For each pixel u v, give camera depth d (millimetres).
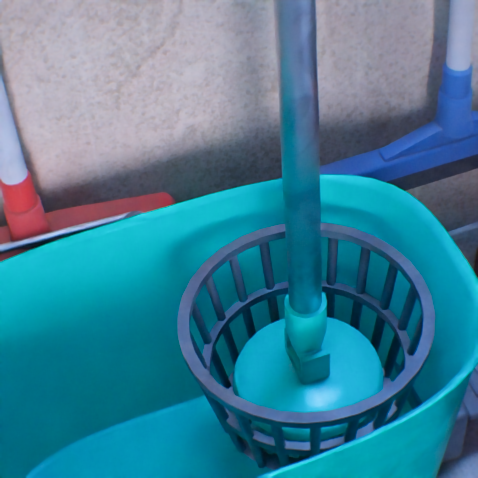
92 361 962
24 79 851
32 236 877
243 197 896
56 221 907
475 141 1005
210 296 880
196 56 897
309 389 850
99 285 907
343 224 925
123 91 895
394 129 1042
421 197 1127
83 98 885
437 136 989
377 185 888
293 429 839
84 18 832
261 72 934
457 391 771
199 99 931
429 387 924
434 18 960
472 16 899
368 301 903
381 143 1049
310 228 738
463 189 1142
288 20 612
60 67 856
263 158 1007
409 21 952
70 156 923
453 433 947
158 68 892
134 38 862
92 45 852
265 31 904
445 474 979
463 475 977
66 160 925
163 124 936
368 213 907
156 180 978
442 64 1003
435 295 872
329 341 882
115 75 881
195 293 846
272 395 853
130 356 977
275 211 914
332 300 927
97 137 919
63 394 972
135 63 880
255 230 924
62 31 833
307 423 757
